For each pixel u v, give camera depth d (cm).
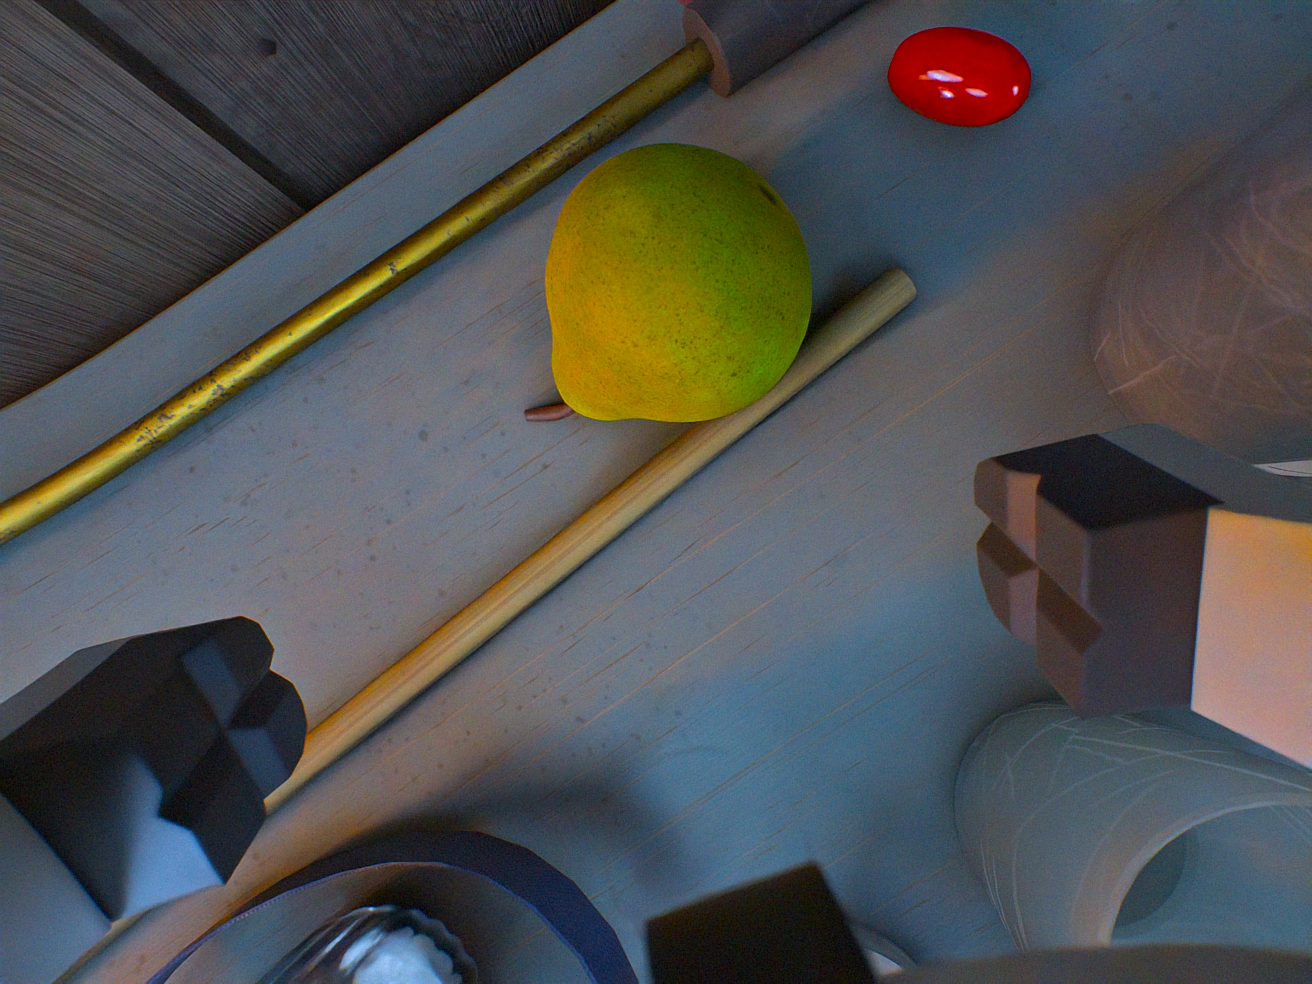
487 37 23.2
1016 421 20.0
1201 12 20.8
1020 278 20.5
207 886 5.9
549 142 20.6
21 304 22.1
